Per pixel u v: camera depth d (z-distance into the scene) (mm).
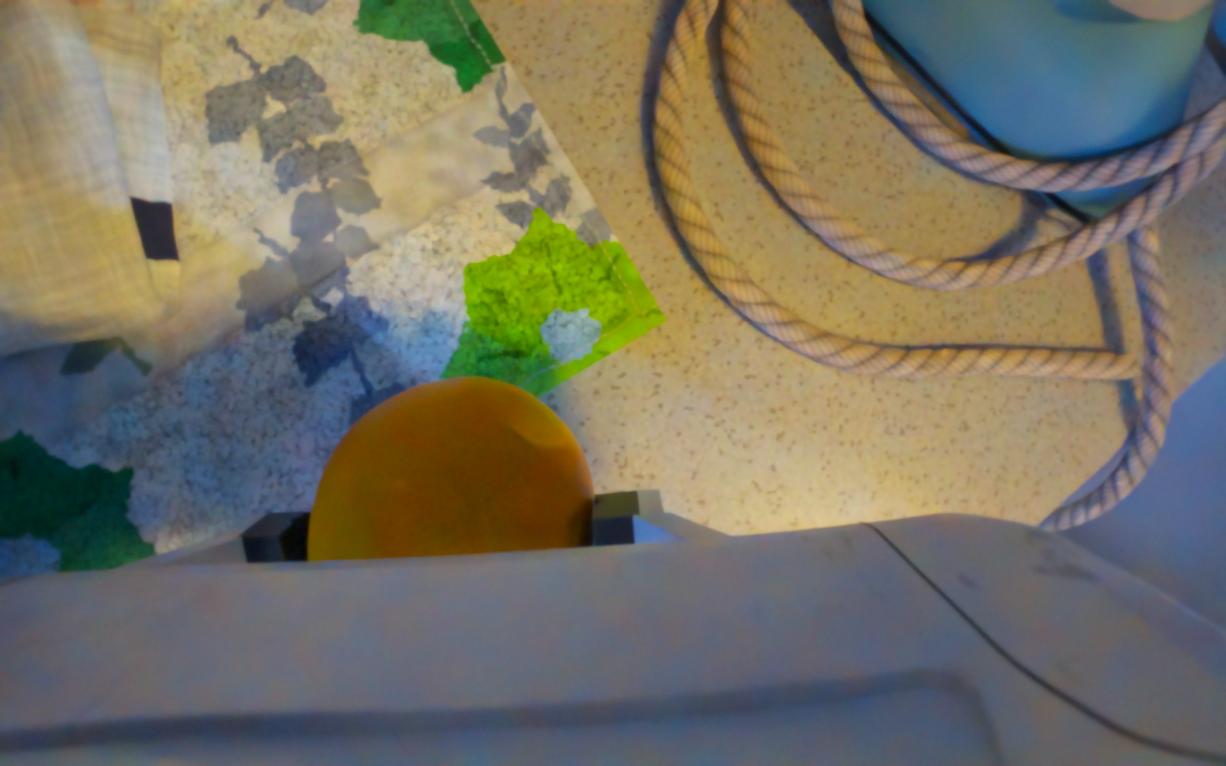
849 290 204
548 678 64
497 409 135
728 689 61
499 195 184
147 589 85
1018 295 215
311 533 127
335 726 60
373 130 179
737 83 193
